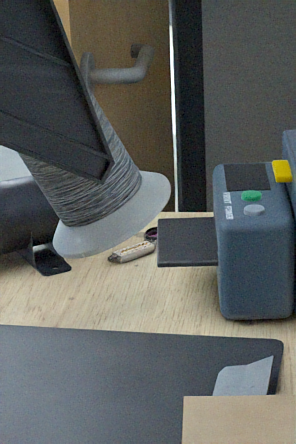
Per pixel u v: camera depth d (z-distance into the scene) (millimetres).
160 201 470
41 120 442
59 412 879
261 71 2195
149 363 943
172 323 1013
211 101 2229
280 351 952
